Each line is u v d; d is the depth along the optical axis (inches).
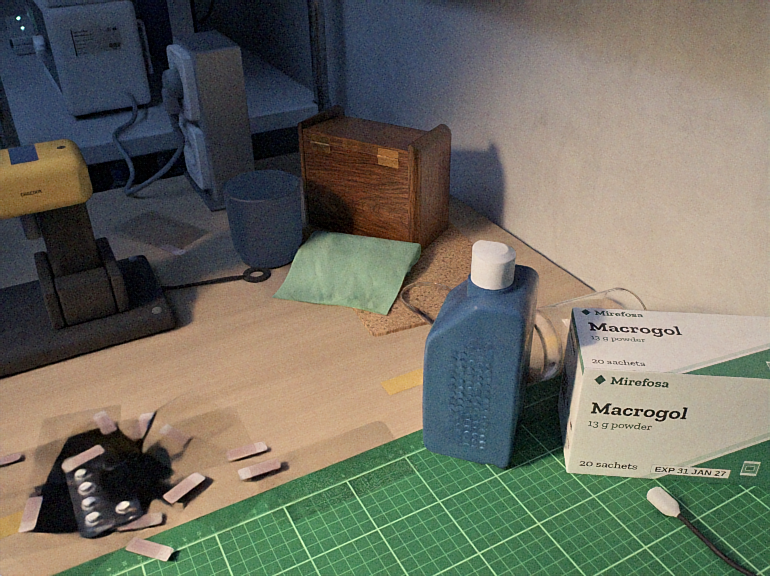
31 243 33.85
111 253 27.91
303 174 33.23
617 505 19.84
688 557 18.36
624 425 19.68
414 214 30.95
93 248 26.78
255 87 49.61
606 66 26.27
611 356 19.22
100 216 36.21
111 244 33.63
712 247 24.15
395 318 27.76
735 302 23.89
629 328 20.30
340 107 34.15
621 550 18.58
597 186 28.38
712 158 23.21
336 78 48.23
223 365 25.67
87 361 25.99
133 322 26.75
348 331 27.34
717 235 23.83
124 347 26.69
